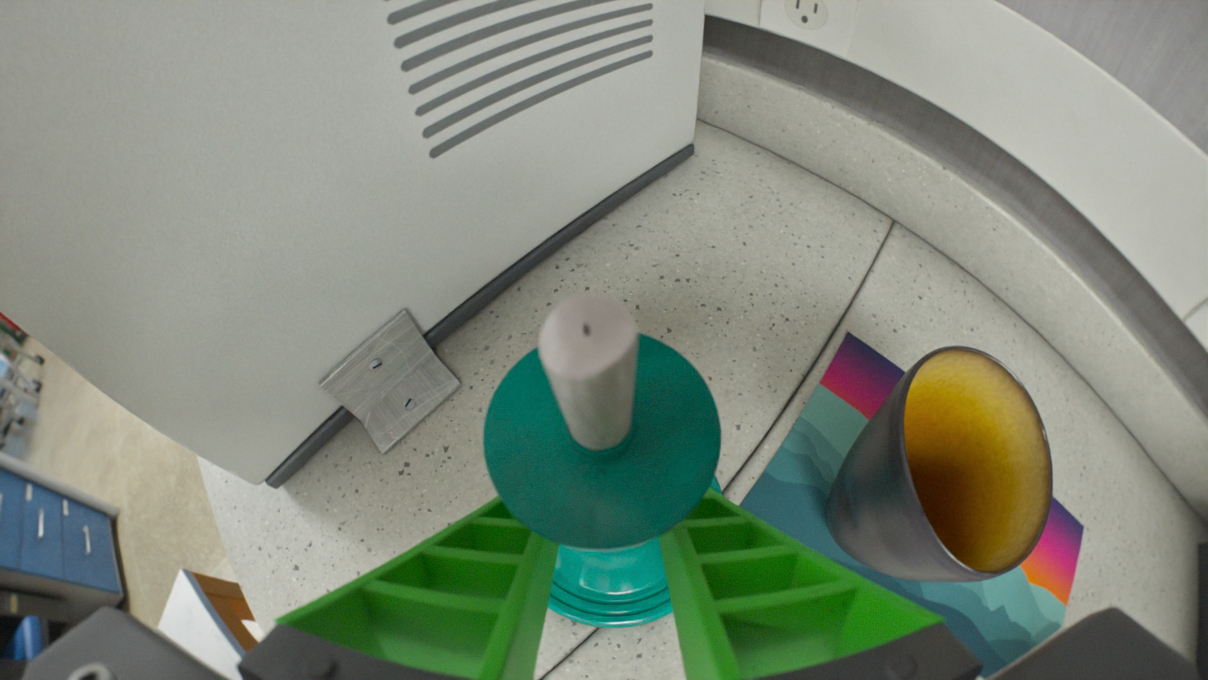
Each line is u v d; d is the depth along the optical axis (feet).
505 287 0.842
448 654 0.185
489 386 0.745
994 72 0.450
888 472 0.345
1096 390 0.599
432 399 0.722
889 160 0.861
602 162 0.836
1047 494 0.271
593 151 0.795
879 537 0.361
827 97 0.918
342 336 0.588
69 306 0.185
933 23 0.486
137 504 3.016
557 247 0.896
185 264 0.319
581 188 0.838
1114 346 0.509
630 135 0.847
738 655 0.183
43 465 2.933
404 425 0.694
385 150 0.477
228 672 0.589
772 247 0.909
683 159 1.068
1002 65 0.425
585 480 0.258
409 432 0.697
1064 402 0.616
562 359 0.182
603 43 0.629
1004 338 0.738
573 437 0.263
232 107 0.278
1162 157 0.215
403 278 0.629
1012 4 0.373
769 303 0.821
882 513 0.352
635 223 0.964
